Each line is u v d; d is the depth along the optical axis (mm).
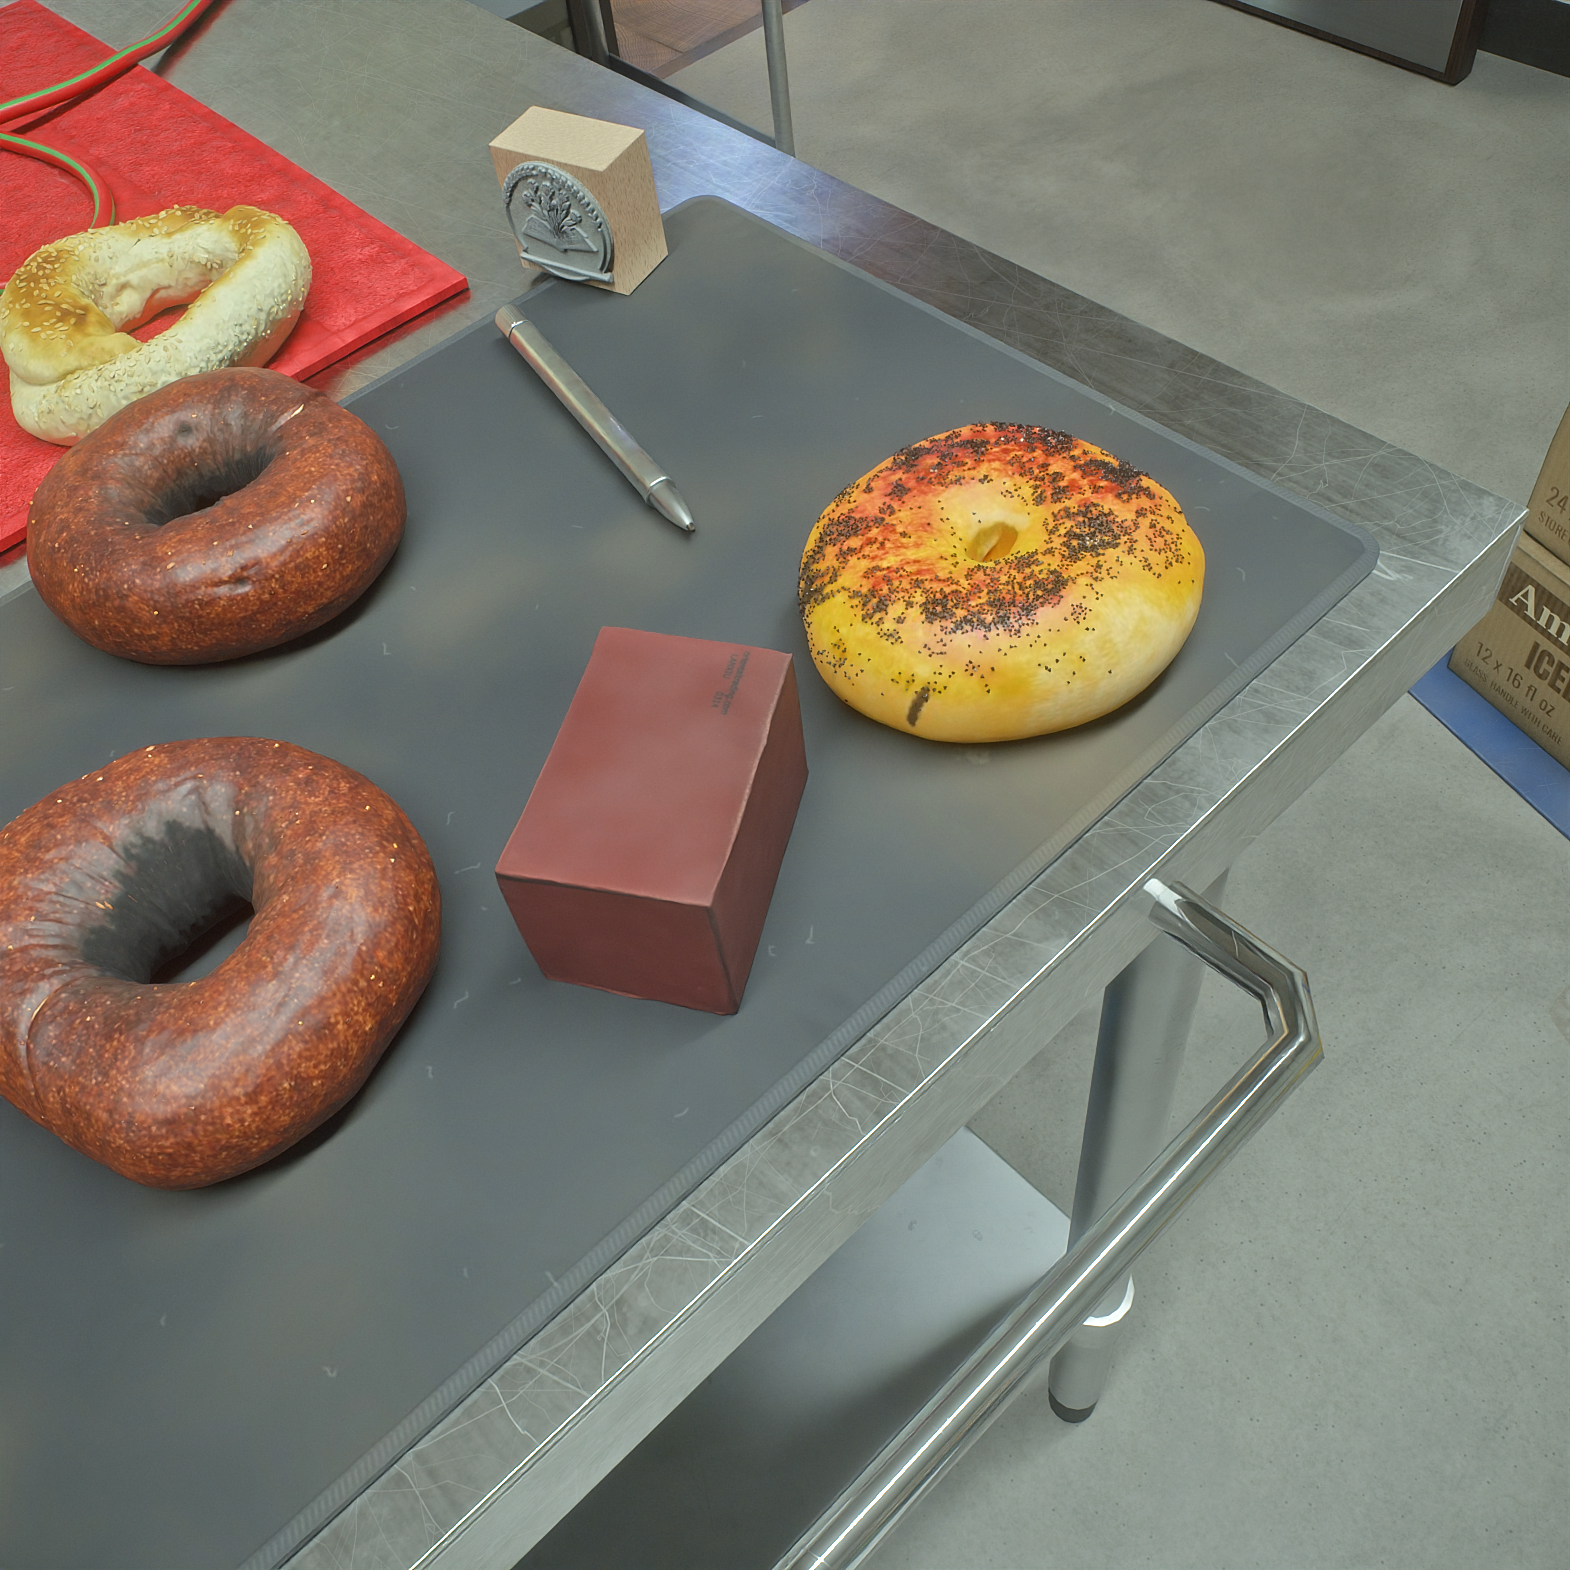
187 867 365
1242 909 1408
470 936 380
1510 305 1932
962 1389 320
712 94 2479
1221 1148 349
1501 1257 1187
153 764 371
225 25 736
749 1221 329
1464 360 1873
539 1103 349
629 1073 351
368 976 340
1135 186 2188
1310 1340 1161
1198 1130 351
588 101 653
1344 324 1940
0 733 441
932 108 2382
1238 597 427
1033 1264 968
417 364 537
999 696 379
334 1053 333
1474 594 450
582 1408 308
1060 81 2397
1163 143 2253
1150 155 2236
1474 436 1784
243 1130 323
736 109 2440
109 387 502
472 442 506
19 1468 308
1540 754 1479
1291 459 466
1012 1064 383
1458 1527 1072
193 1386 315
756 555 458
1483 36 2315
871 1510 307
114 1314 327
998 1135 1291
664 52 2588
